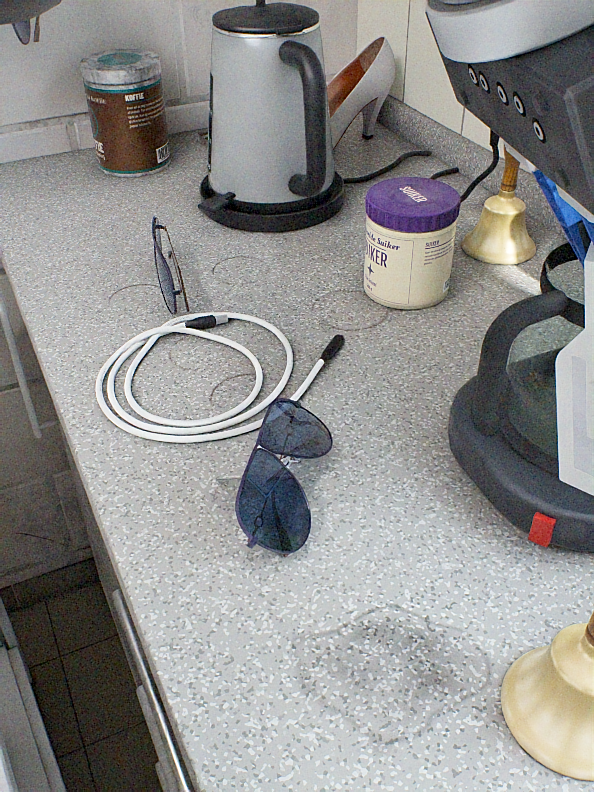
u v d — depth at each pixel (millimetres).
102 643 1553
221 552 552
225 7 1130
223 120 891
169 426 659
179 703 463
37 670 1508
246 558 547
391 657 484
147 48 1116
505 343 485
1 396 1329
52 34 1054
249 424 650
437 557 545
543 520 528
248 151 892
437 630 499
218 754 438
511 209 848
